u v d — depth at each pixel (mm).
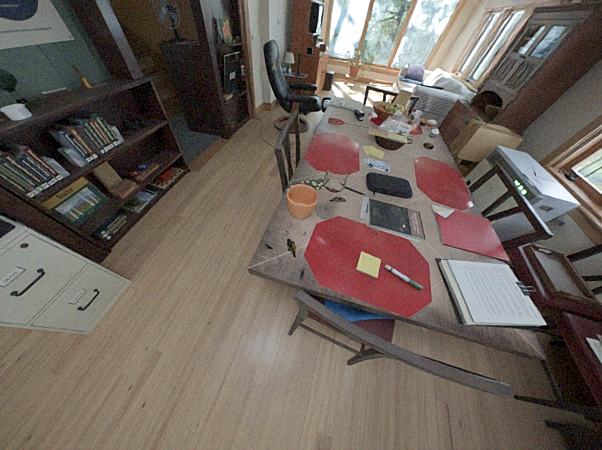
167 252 1395
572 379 988
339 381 972
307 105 2351
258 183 1946
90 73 1111
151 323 1085
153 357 978
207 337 1068
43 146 983
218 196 1799
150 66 2888
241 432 818
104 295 1054
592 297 844
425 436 833
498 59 2340
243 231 1566
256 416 860
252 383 945
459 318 516
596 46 1177
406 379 984
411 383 973
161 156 1746
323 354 1053
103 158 1141
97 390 862
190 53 1768
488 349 1089
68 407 809
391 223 723
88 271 933
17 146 816
